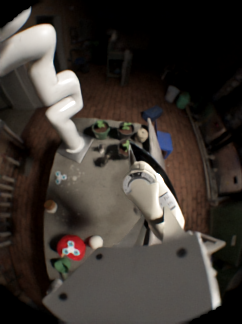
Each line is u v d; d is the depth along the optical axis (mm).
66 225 415
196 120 2174
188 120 2094
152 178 117
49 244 343
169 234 72
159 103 2157
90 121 688
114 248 64
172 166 1536
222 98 1677
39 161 1272
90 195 502
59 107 310
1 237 493
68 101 328
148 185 119
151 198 115
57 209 440
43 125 1528
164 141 1354
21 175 1125
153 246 53
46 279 503
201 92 2038
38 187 1125
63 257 324
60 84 234
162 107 2108
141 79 2601
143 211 115
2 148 845
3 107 1491
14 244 619
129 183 125
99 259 53
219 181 1419
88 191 509
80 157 566
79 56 2381
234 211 805
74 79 261
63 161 550
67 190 492
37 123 1530
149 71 3077
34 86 178
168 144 1344
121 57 1685
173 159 1589
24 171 1155
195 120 2163
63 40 1213
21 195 1009
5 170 922
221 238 830
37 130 1471
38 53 92
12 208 879
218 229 981
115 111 1835
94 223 446
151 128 666
